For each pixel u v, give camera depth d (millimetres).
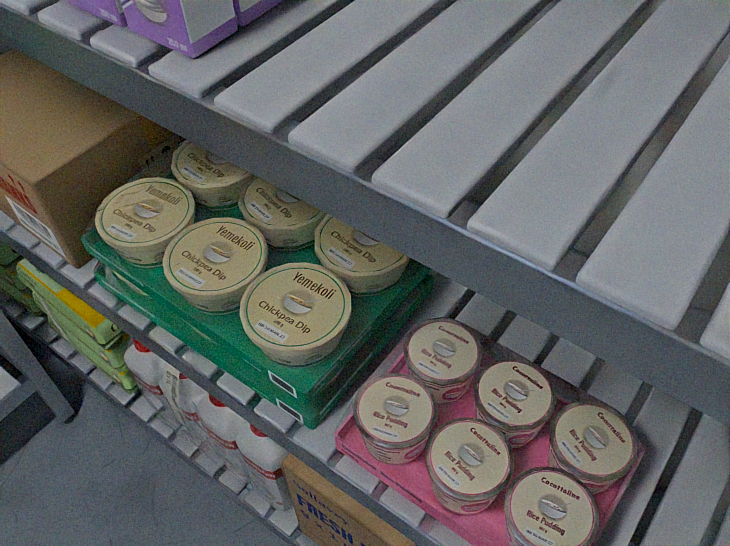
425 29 425
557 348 768
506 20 430
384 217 352
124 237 743
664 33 417
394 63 401
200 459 1138
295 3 449
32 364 1240
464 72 400
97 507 1287
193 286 697
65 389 1456
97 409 1423
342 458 689
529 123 364
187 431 1095
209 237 741
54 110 828
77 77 468
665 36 415
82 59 446
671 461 1059
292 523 1065
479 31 422
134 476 1326
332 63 402
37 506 1290
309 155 359
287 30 428
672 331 281
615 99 374
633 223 313
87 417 1411
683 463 676
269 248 797
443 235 331
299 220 755
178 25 394
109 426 1397
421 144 353
